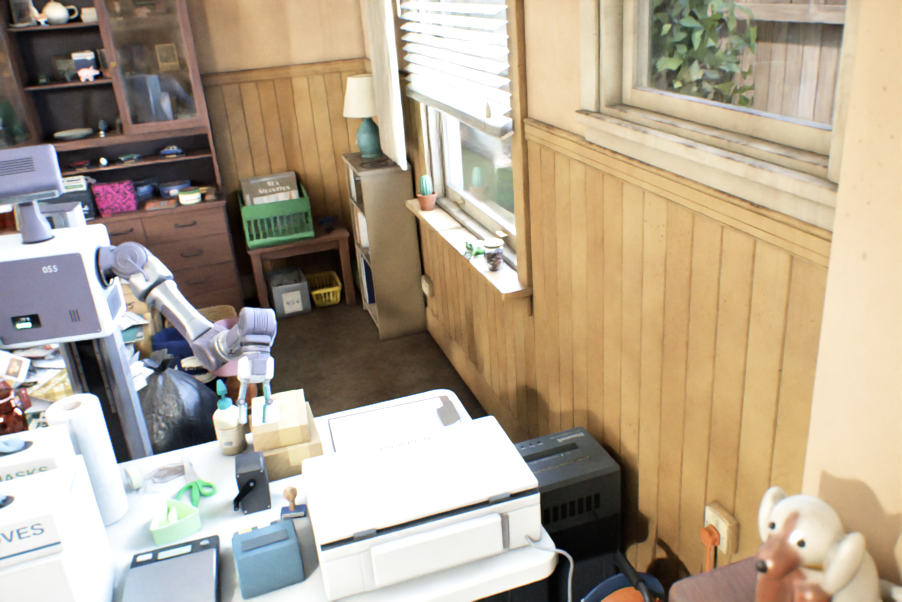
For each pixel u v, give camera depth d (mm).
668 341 1789
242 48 4288
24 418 1680
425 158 3547
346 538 1379
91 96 4095
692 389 1727
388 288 4003
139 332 3581
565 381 2442
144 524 1652
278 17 4294
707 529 1682
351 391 3602
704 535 1682
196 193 4074
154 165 4315
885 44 681
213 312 4175
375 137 3974
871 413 777
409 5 3186
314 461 1570
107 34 3796
